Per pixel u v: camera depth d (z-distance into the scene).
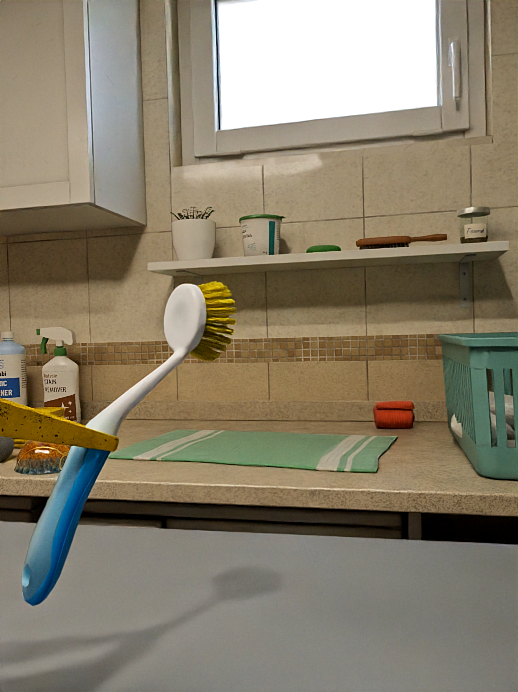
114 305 1.619
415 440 1.195
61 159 1.319
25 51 1.331
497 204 1.383
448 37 1.462
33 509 1.044
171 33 1.601
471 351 0.877
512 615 0.550
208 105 1.610
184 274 1.526
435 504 0.823
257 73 1.607
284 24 1.586
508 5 1.364
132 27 1.525
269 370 1.523
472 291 1.402
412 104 1.516
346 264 1.399
